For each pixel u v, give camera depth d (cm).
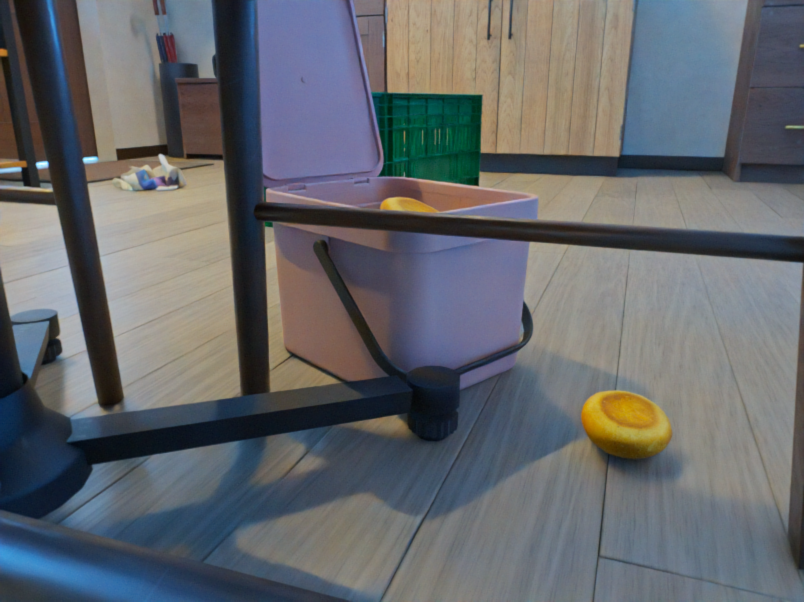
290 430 48.5
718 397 62.9
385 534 42.9
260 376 53.7
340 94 79.3
